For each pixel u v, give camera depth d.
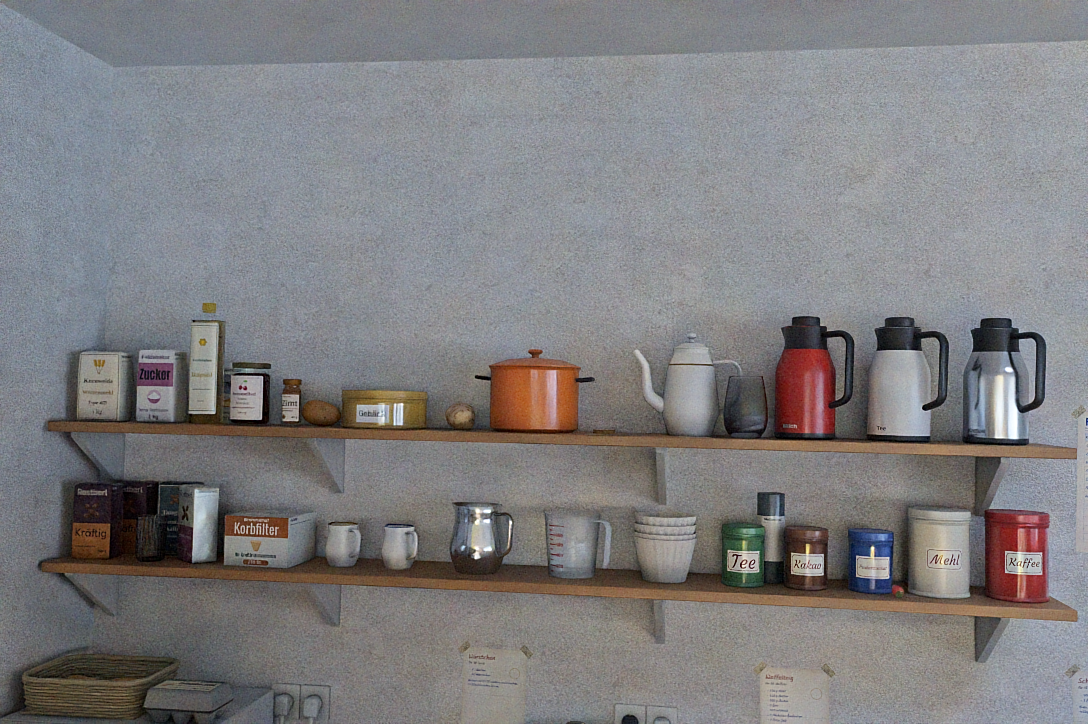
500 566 2.455
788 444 2.177
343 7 2.233
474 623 2.501
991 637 2.213
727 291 2.446
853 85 2.423
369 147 2.582
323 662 2.550
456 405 2.404
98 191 2.626
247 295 2.613
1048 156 2.357
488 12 2.241
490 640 2.494
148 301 2.649
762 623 2.406
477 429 2.456
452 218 2.546
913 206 2.394
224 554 2.399
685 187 2.469
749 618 2.411
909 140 2.400
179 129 2.655
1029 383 2.344
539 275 2.510
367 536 2.546
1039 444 2.271
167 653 2.607
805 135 2.434
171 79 2.663
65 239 2.496
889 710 2.360
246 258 2.617
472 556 2.317
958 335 2.369
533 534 2.489
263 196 2.617
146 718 2.270
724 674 2.414
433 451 2.531
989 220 2.369
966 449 2.127
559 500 2.483
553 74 2.524
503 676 2.486
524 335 2.510
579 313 2.493
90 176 2.592
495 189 2.533
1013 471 2.342
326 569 2.365
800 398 2.230
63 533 2.507
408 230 2.561
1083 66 2.354
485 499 2.508
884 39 2.362
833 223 2.417
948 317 2.374
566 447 2.485
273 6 2.238
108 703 2.258
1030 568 2.150
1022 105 2.369
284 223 2.606
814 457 2.404
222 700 2.254
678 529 2.260
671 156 2.476
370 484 2.550
